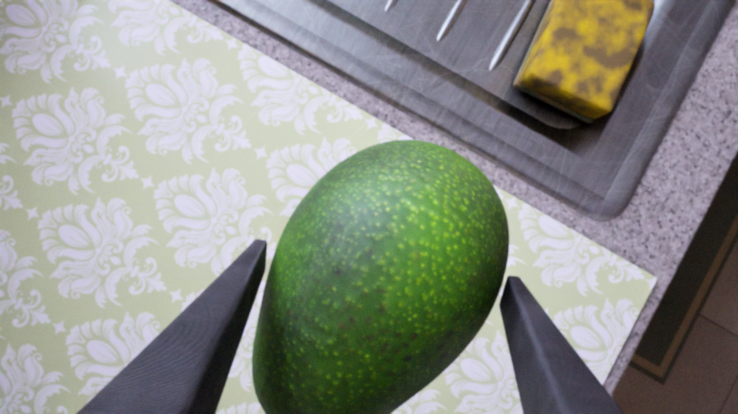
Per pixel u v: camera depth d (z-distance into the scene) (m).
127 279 0.416
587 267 0.427
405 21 0.443
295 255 0.165
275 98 0.429
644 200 0.435
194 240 0.420
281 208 0.423
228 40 0.431
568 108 0.428
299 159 0.427
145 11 0.431
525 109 0.441
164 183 0.422
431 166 0.168
